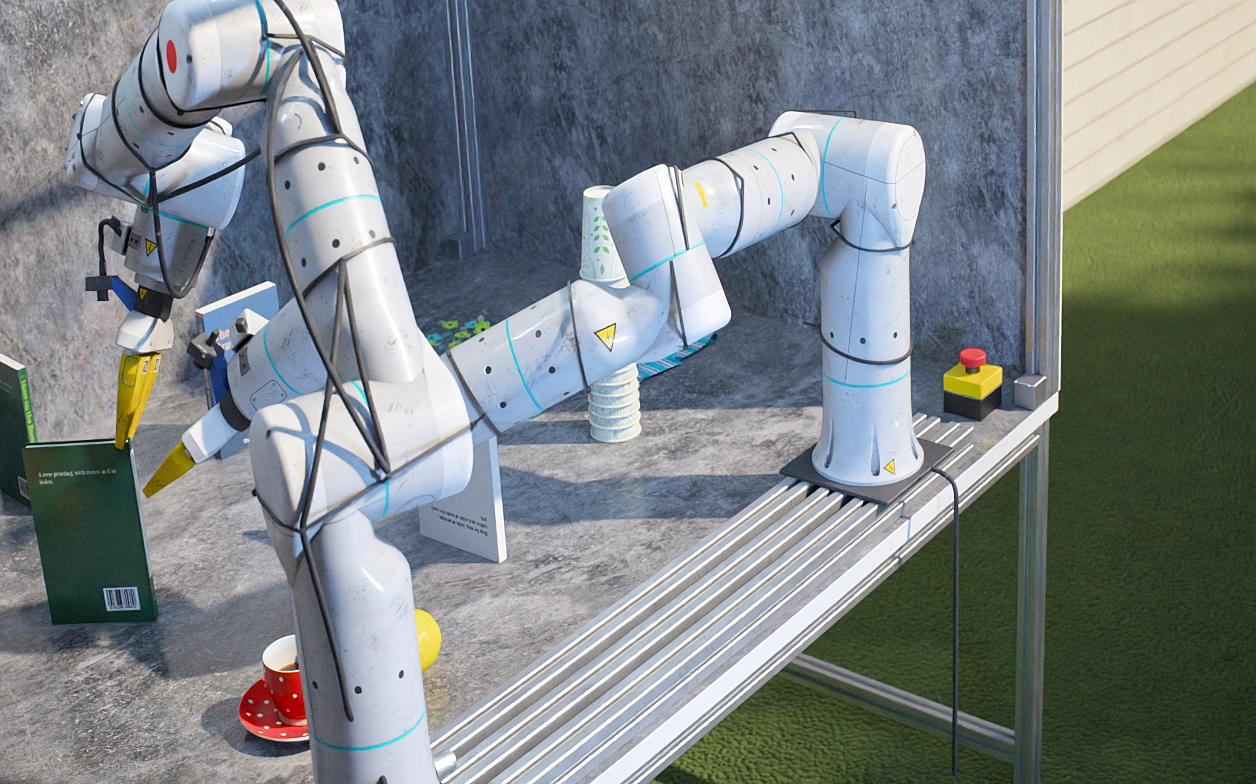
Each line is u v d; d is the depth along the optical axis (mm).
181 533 2566
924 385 2885
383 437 1696
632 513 2558
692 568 2322
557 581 2398
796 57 2996
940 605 3879
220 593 2407
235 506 2636
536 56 3372
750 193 2211
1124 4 6242
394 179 3403
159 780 2021
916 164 2416
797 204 2316
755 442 2739
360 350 1715
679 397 2900
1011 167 2788
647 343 2120
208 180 2124
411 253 3465
